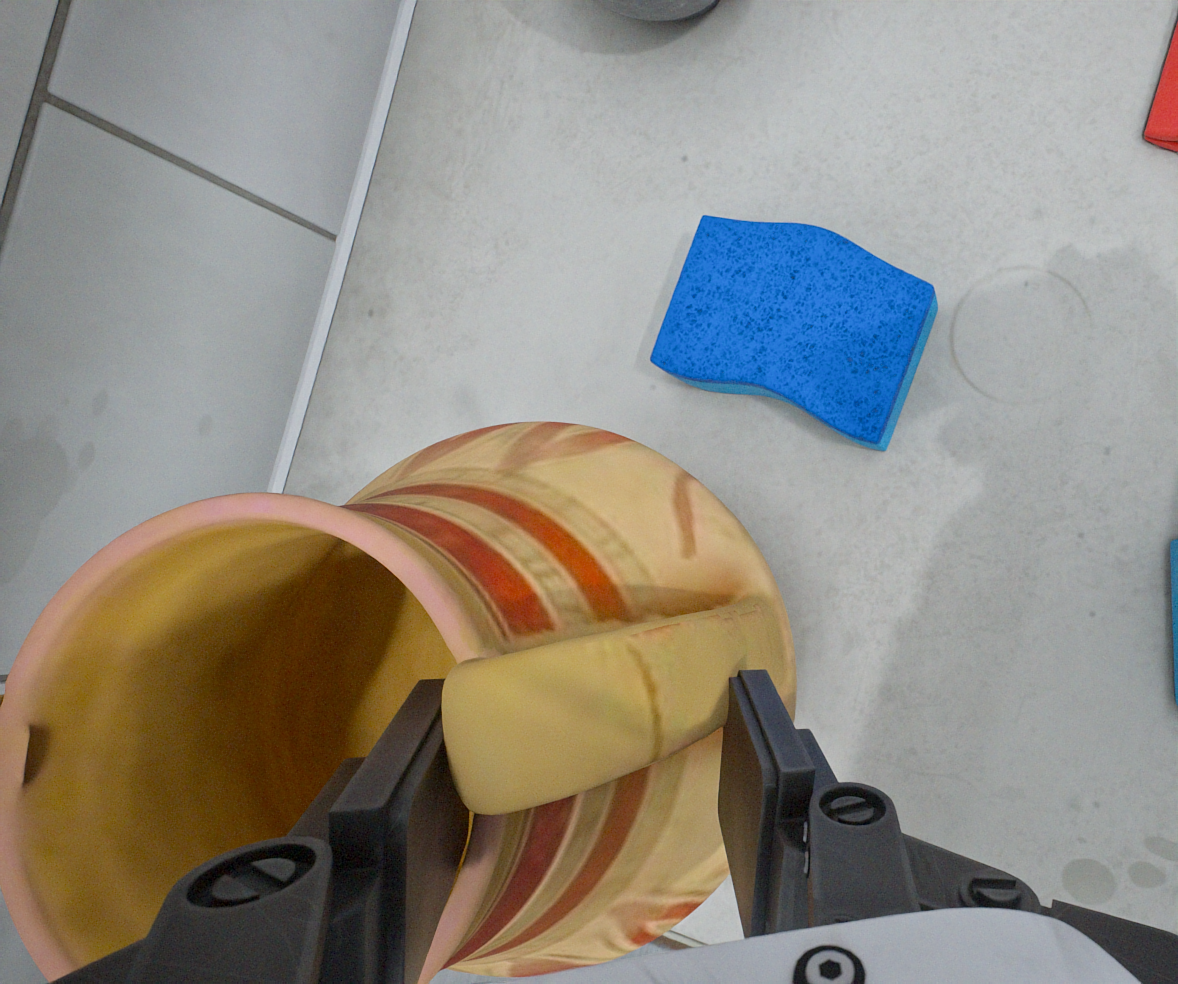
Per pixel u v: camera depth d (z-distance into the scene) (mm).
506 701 94
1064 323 278
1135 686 268
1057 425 276
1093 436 274
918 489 283
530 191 315
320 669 211
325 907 71
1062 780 270
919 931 65
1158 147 275
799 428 292
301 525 123
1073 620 272
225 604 151
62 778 133
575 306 310
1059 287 278
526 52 319
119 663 137
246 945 64
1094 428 274
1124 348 274
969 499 280
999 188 284
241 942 64
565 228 312
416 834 87
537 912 144
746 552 185
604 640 105
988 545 278
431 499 152
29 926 125
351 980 77
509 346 314
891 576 283
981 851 273
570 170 313
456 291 319
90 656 133
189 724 154
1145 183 275
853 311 263
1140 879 264
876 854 86
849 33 296
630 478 178
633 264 306
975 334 283
